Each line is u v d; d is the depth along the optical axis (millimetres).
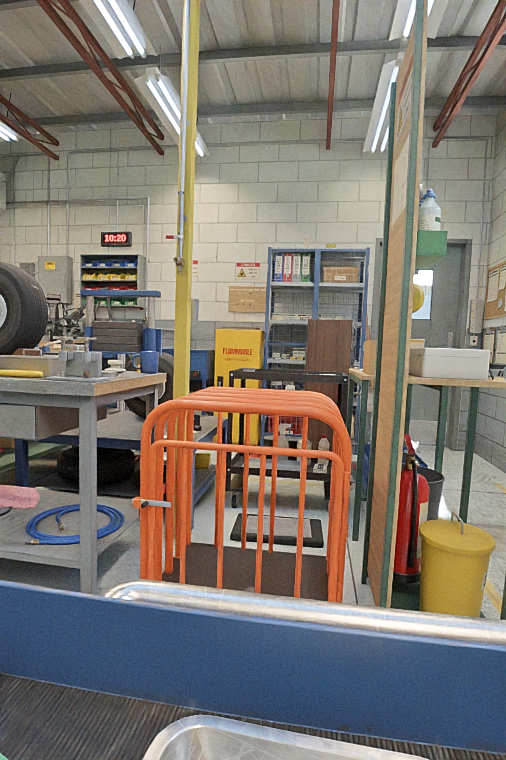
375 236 4082
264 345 3863
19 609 174
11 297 1744
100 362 1402
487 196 3900
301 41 3026
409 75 1258
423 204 1265
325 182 4110
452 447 4128
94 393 1299
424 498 1465
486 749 149
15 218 4637
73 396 1347
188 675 164
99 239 4509
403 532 1472
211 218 4309
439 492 1712
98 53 3020
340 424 1300
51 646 173
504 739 148
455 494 2817
